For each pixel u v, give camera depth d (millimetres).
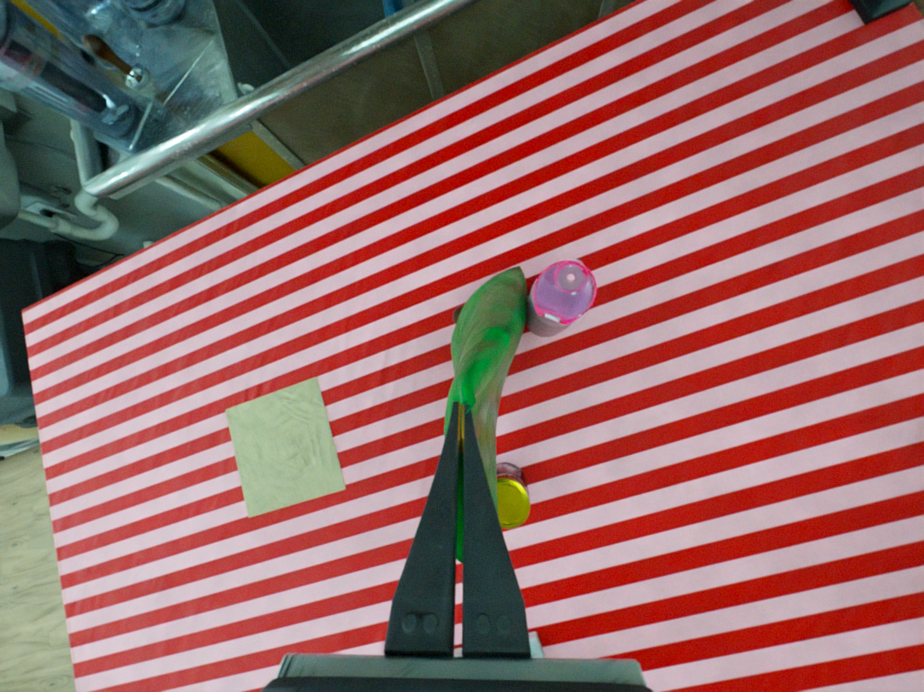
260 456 597
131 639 618
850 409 433
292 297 615
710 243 483
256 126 662
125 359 680
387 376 564
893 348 429
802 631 422
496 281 426
